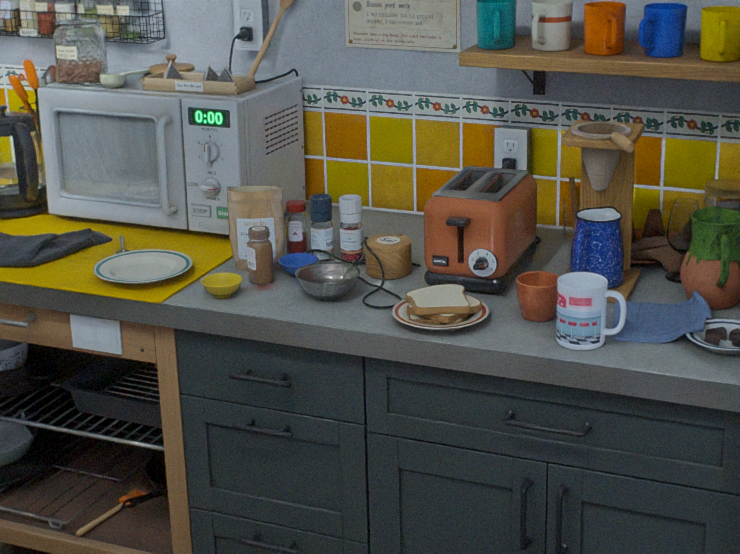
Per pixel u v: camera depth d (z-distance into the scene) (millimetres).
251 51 3167
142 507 3101
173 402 2721
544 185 2971
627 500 2384
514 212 2603
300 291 2662
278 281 2718
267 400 2627
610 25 2625
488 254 2569
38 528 3023
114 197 3043
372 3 3003
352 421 2563
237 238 2762
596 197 2645
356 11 3024
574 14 2834
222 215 2919
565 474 2416
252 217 2745
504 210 2557
